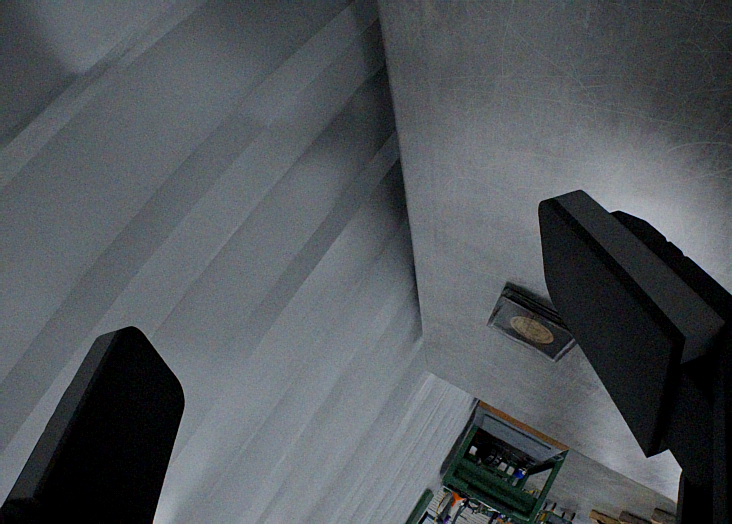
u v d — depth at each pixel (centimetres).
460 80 13.9
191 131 13.3
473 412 249.9
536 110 13.1
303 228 21.3
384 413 51.4
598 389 26.7
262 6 13.2
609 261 5.1
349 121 20.6
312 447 34.7
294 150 17.0
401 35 13.7
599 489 460.1
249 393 23.4
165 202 13.3
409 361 53.3
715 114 9.5
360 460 49.4
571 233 6.0
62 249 11.0
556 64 11.3
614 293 5.0
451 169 18.0
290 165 17.9
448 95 14.8
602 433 32.9
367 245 28.5
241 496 24.8
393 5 12.8
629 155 12.2
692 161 10.9
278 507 33.6
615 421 29.3
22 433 11.0
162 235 13.3
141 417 7.1
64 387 11.9
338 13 16.5
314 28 15.8
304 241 21.9
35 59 6.8
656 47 9.2
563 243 6.4
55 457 5.1
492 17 11.3
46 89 7.3
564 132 13.1
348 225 23.6
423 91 15.3
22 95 6.9
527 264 20.4
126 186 12.1
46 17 6.7
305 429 27.2
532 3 10.3
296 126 16.5
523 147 14.7
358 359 30.0
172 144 12.9
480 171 17.1
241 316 19.9
